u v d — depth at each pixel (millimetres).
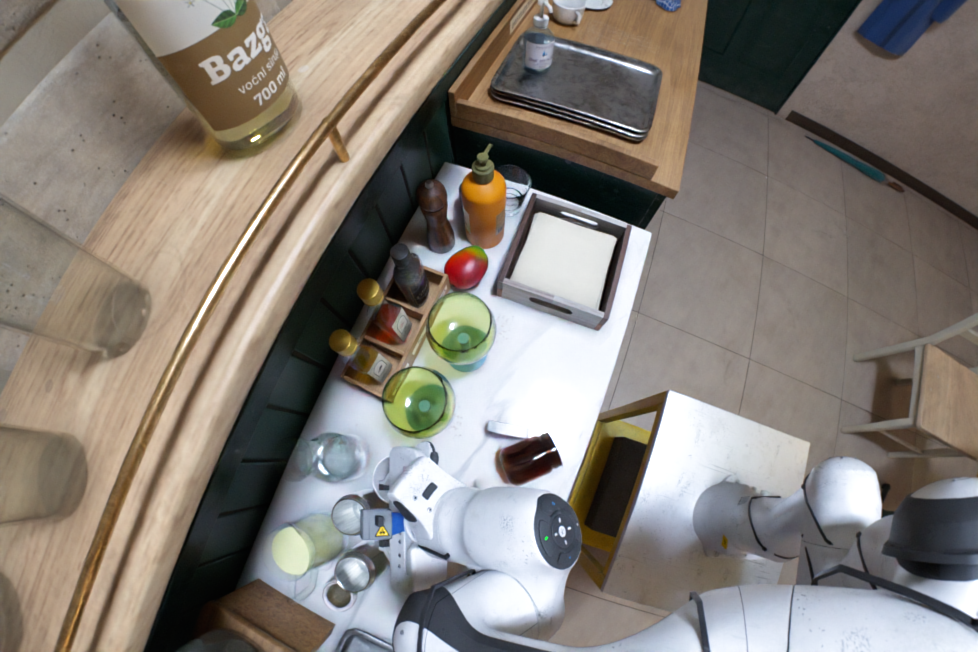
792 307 1683
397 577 449
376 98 251
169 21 136
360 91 210
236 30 163
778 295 1705
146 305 205
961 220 1871
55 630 140
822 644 144
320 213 221
